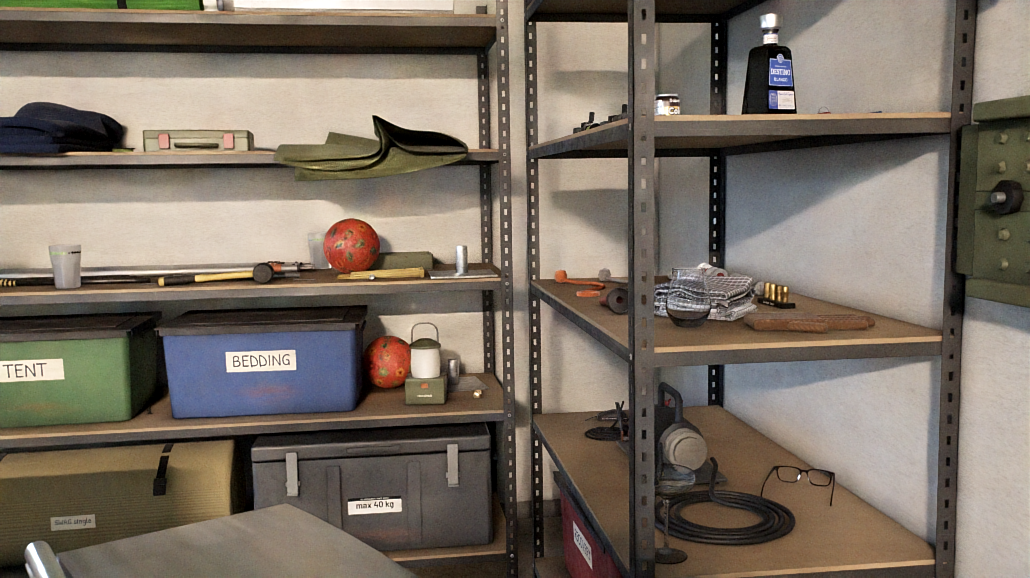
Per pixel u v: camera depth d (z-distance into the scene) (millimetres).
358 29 2836
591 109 3320
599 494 2023
